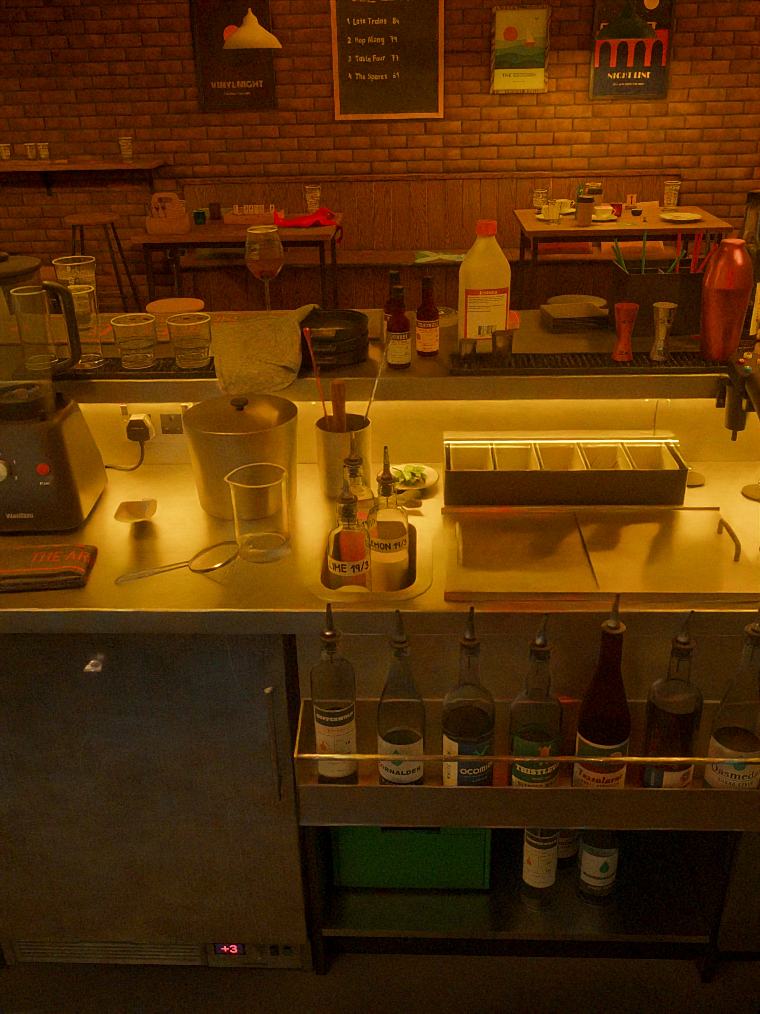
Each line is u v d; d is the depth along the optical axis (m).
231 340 1.950
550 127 5.682
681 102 5.596
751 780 1.359
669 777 1.359
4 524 1.587
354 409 1.800
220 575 1.398
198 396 1.759
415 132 5.725
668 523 1.554
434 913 1.759
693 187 5.800
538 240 4.828
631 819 1.374
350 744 1.376
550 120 5.664
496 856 1.880
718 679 1.392
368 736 1.459
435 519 1.620
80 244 6.109
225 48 4.716
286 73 5.610
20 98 5.732
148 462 1.868
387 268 5.631
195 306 4.732
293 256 5.836
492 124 5.688
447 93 5.626
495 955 1.818
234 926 1.698
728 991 1.740
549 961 1.806
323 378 1.735
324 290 4.988
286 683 1.457
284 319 1.819
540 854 1.686
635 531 1.531
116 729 1.507
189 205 5.909
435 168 5.813
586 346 1.876
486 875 1.780
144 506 1.643
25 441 1.549
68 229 6.075
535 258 4.870
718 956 1.794
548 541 1.520
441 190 5.814
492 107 5.650
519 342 1.913
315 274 5.664
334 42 5.507
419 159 5.793
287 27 5.501
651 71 5.515
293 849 1.608
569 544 1.509
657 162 5.744
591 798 1.360
